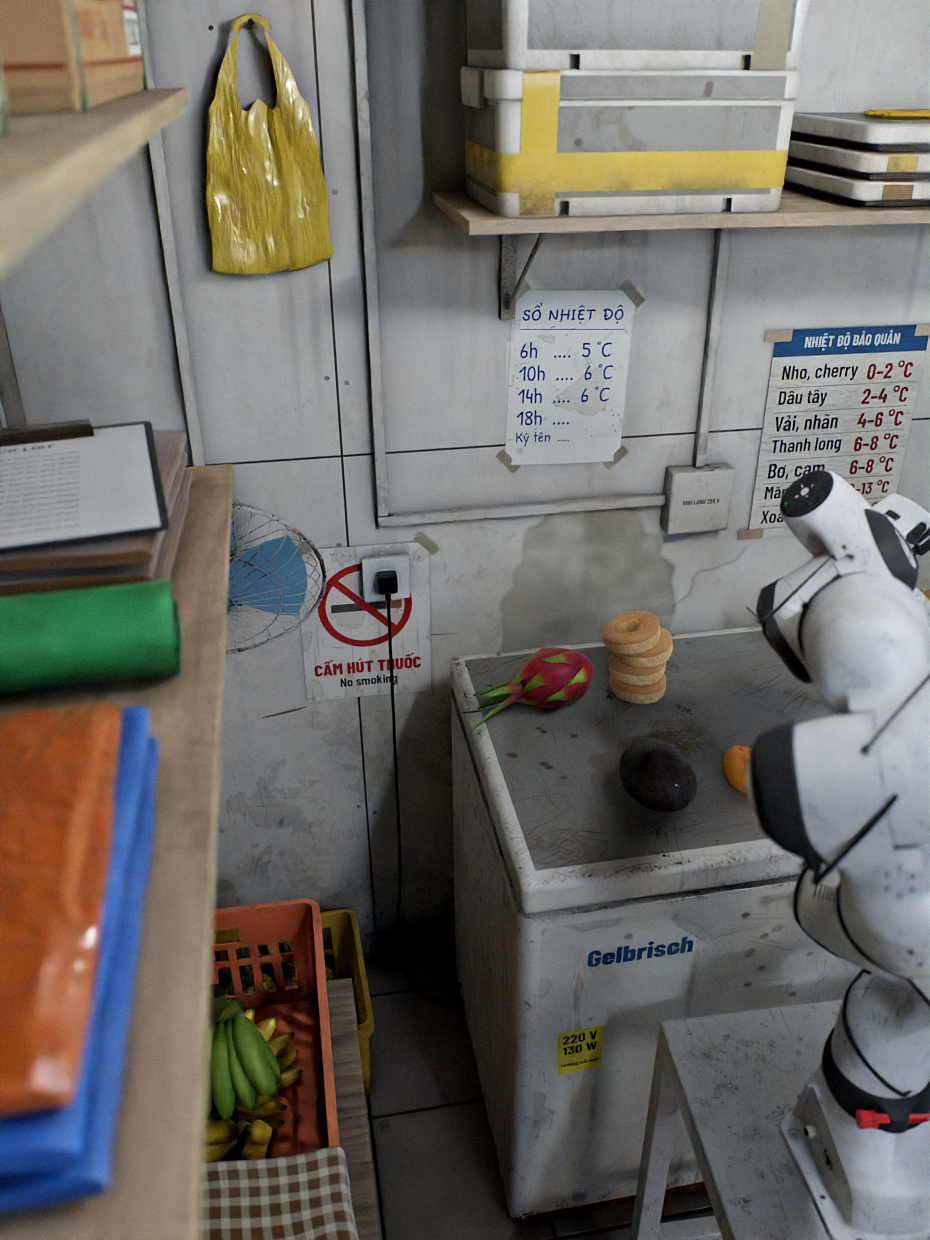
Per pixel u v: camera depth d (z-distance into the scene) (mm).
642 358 1755
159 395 1634
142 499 980
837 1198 1131
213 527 1103
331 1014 1685
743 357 1788
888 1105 1098
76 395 1610
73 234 1496
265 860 2144
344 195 1539
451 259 1615
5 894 547
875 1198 1085
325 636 1904
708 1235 1595
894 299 1786
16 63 647
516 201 1300
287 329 1621
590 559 1930
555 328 1700
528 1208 1743
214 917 1587
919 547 1271
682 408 1814
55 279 1521
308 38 1428
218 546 1062
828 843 812
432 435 1753
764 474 1906
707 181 1330
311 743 2019
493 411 1752
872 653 821
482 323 1674
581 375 1748
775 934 1505
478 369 1711
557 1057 1552
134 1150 482
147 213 1501
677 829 1455
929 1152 1106
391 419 1726
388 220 1569
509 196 1298
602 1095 1621
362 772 2077
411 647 1950
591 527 1897
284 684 1942
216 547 1059
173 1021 547
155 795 712
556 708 1719
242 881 2160
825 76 1580
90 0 723
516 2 1187
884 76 1596
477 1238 1792
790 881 1454
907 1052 1061
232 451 1702
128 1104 503
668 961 1489
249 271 1537
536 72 1224
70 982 499
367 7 1422
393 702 1959
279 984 1676
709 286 1714
